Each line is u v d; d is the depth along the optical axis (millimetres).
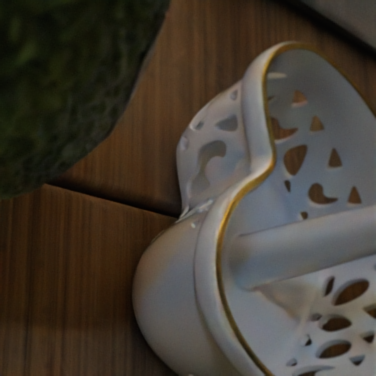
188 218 143
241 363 124
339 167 176
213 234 123
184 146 168
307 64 154
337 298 209
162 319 140
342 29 229
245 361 123
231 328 121
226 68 195
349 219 145
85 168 158
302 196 187
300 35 220
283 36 215
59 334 147
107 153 163
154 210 174
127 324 158
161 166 173
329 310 186
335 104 163
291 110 170
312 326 185
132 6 75
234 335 121
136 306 152
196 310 129
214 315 121
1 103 76
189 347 137
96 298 154
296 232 157
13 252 143
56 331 146
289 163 206
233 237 178
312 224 154
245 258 170
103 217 159
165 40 182
